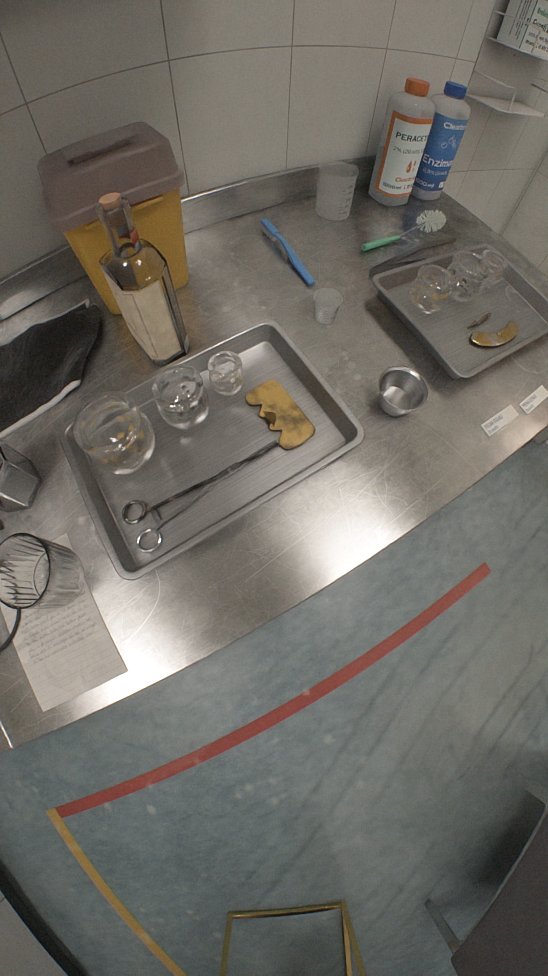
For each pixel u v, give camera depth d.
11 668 0.332
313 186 0.610
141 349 0.483
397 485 0.427
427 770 1.016
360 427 0.415
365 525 0.409
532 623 1.203
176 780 0.986
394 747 1.050
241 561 0.391
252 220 0.595
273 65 0.366
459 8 0.319
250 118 0.439
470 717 1.083
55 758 0.973
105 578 0.377
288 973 0.672
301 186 0.598
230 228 0.585
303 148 0.533
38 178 0.361
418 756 1.036
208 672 1.129
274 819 0.949
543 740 1.035
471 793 0.975
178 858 0.871
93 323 0.471
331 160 0.582
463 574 1.269
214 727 1.063
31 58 0.219
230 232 0.580
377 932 0.755
